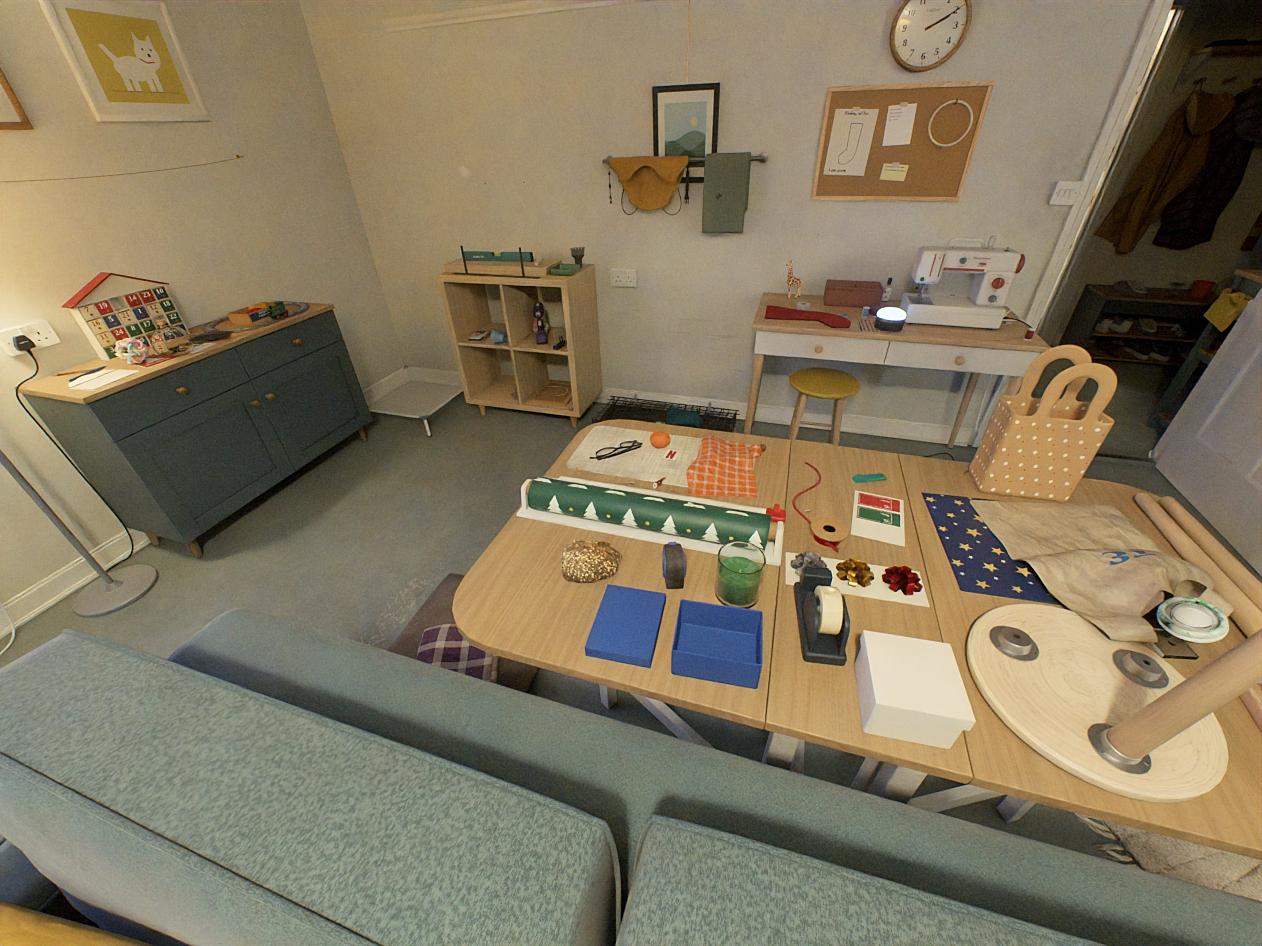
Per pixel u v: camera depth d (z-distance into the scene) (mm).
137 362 1822
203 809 420
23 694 521
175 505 1906
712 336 2743
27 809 435
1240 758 618
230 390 2041
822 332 2019
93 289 1790
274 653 730
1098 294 3341
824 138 2099
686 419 2641
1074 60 1753
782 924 358
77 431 1735
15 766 444
